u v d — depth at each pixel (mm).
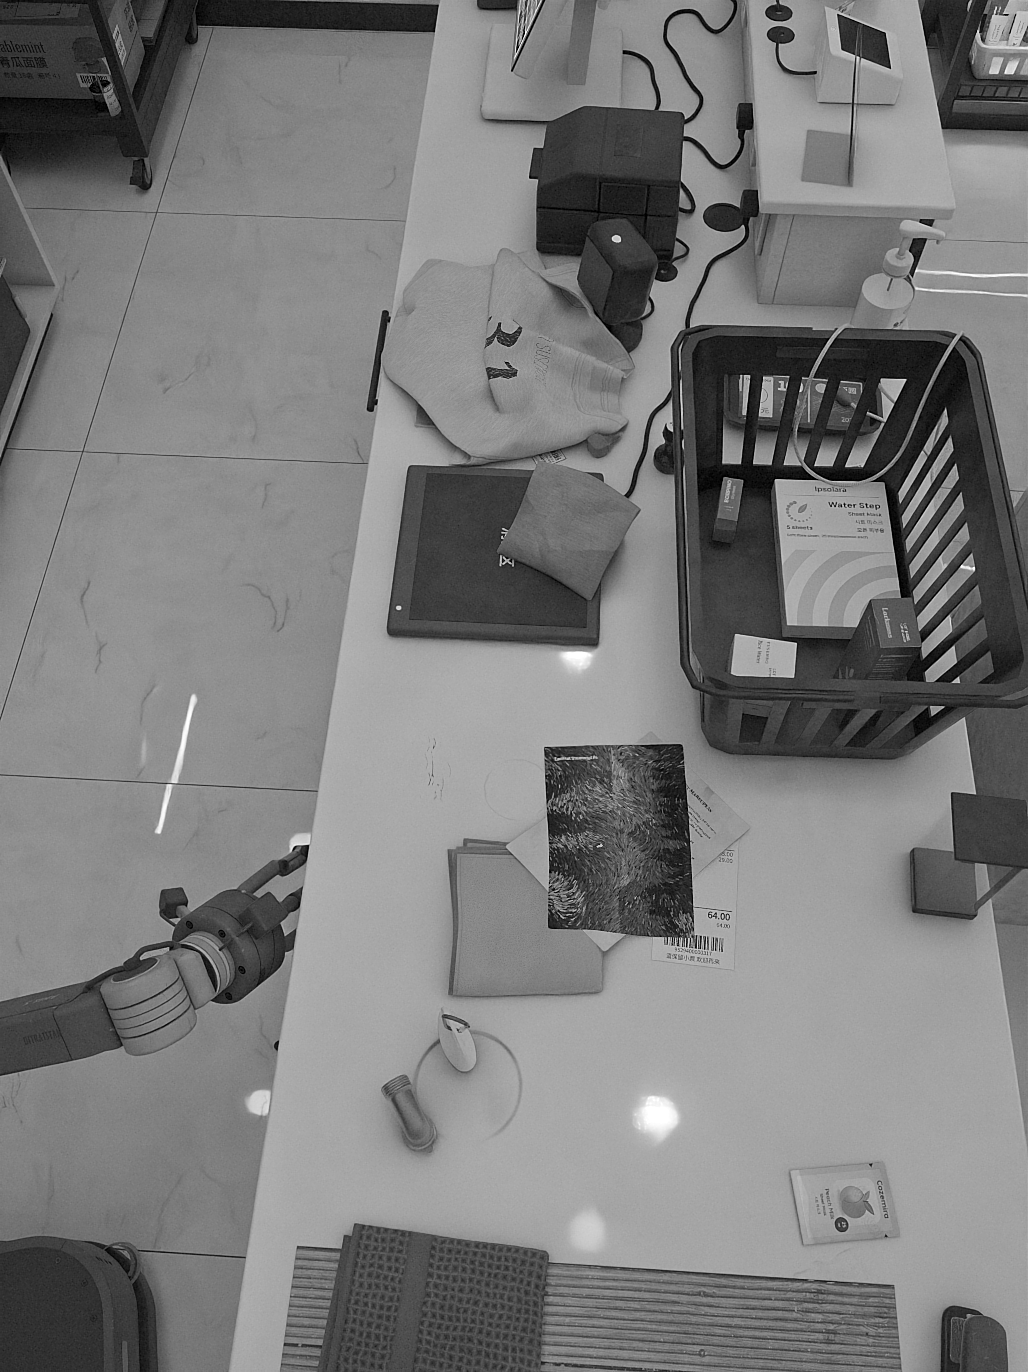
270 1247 998
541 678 1268
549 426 1397
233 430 2616
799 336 1213
